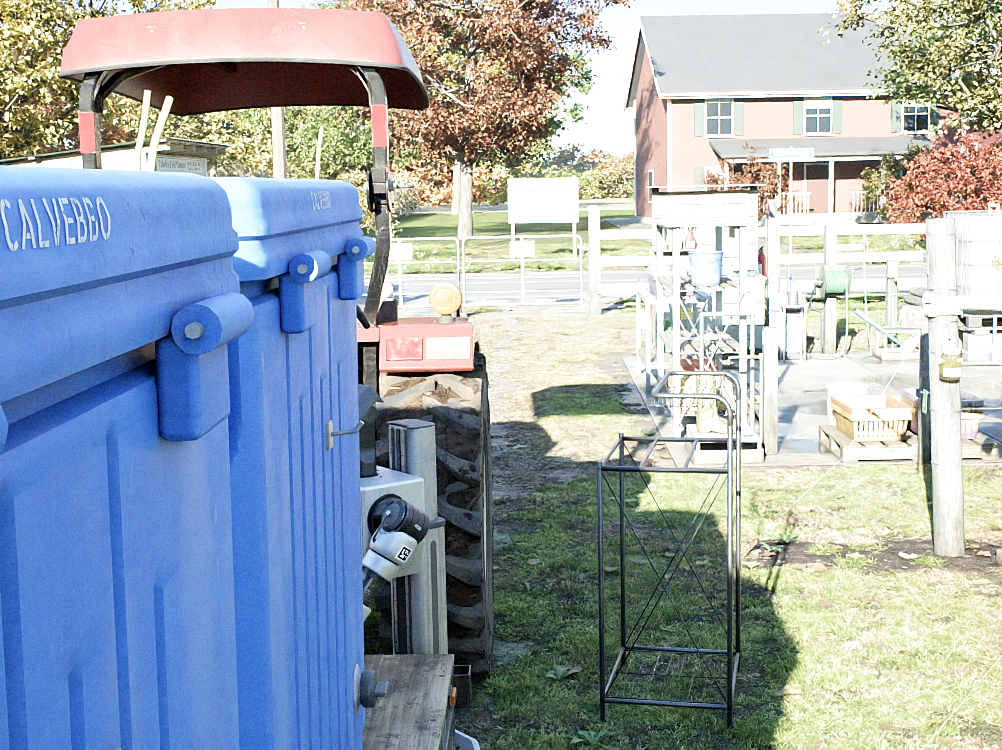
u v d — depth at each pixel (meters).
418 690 3.508
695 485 8.474
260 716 1.734
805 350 14.133
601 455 9.497
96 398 0.927
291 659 1.891
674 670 5.276
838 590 6.248
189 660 1.136
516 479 8.769
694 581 6.429
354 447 2.554
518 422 10.916
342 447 2.396
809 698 4.949
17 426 0.807
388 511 3.556
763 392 9.386
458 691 3.662
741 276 9.745
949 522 6.723
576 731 4.708
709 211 14.615
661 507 7.877
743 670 5.263
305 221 1.932
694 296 12.214
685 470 4.609
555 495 8.285
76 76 4.999
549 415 11.040
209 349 1.028
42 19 31.754
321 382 2.176
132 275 0.938
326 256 1.895
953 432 6.668
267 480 1.728
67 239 0.814
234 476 1.673
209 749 1.203
